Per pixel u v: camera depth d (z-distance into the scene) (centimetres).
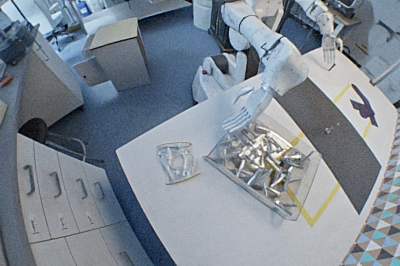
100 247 49.2
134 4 209.3
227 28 146.2
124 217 86.6
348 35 194.9
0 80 41.2
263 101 36.2
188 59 171.0
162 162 43.4
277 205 38.5
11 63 45.8
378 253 23.7
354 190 42.3
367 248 28.1
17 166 31.5
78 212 50.6
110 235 61.2
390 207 31.5
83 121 127.4
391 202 32.5
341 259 32.2
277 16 53.4
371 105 64.6
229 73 115.1
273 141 45.9
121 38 97.4
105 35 100.3
